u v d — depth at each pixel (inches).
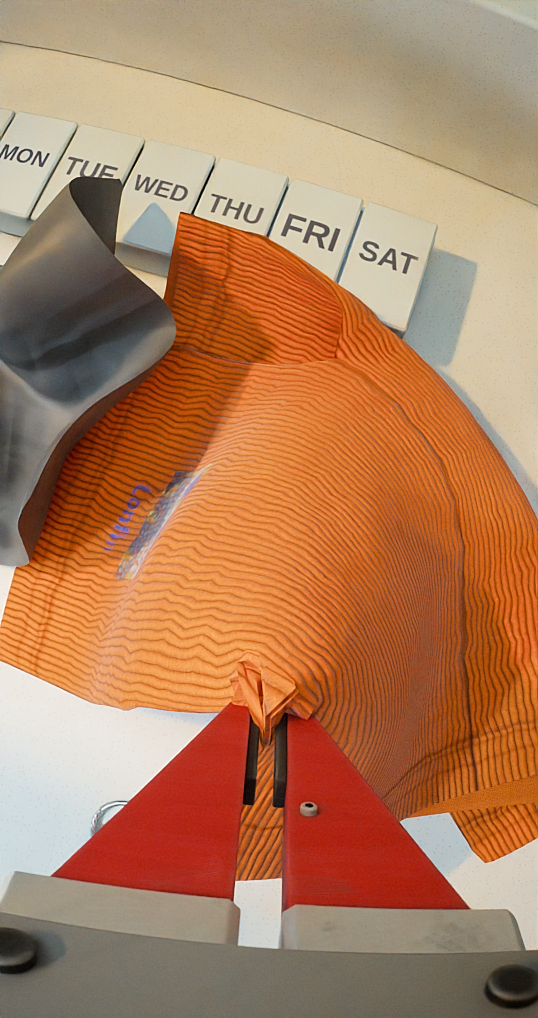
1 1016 2.53
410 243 11.06
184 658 7.37
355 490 8.84
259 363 11.18
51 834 10.46
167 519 9.95
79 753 10.68
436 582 9.64
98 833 4.48
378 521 8.73
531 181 11.81
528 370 11.88
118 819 4.67
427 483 9.75
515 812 10.62
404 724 8.28
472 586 10.25
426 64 10.23
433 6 9.03
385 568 8.38
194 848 4.45
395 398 10.22
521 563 10.53
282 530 8.05
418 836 10.64
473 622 10.28
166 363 11.41
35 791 10.56
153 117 12.45
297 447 9.15
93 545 10.93
